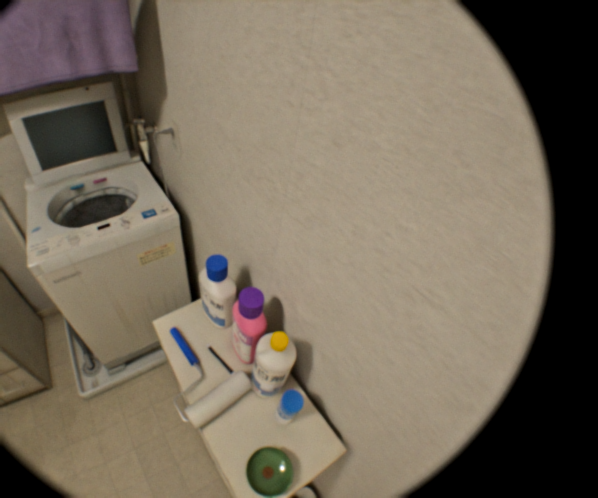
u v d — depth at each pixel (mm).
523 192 195
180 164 992
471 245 251
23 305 1454
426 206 282
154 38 805
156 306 1276
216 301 691
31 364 1251
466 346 282
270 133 478
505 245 221
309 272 516
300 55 359
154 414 1324
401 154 288
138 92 1187
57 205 1116
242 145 573
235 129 576
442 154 249
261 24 399
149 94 1046
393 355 391
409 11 223
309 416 619
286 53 379
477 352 271
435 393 338
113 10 606
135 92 1227
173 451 1203
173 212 1015
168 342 752
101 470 1113
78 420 1272
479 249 244
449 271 280
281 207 524
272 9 368
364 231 370
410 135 271
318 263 483
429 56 226
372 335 419
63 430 1227
